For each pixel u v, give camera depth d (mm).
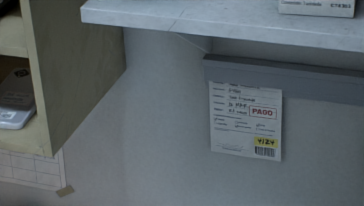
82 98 1071
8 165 1381
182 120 1220
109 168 1315
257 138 1182
